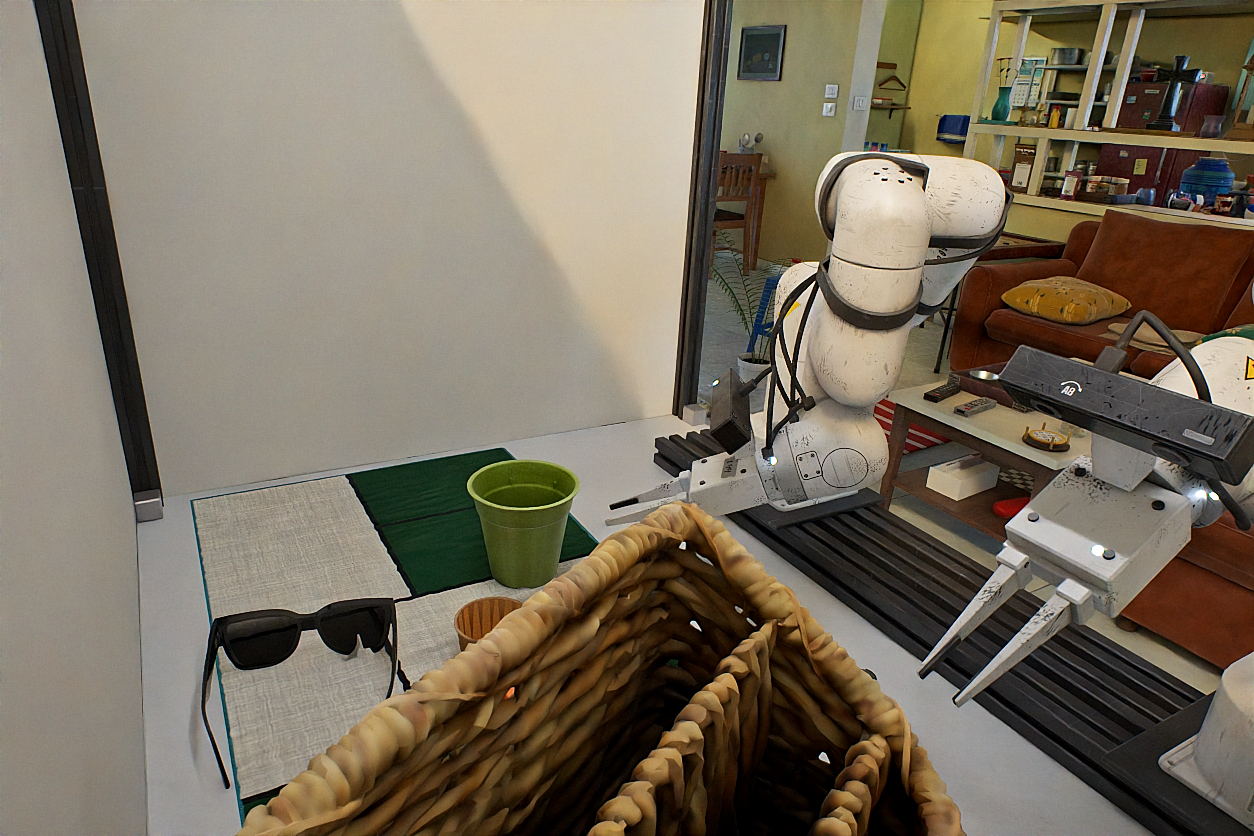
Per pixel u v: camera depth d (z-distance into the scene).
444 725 0.358
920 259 0.679
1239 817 0.571
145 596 0.823
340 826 0.308
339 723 0.674
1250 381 0.459
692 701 0.429
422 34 0.976
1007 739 0.701
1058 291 3.582
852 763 0.469
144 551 0.900
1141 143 4.020
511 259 1.135
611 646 0.483
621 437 1.274
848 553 0.900
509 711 0.387
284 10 0.898
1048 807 0.634
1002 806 0.633
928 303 0.879
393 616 0.727
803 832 0.538
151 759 0.630
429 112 1.012
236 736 0.655
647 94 1.150
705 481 0.803
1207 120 3.899
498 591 0.864
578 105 1.105
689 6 1.134
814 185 6.016
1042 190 4.674
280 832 0.274
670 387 1.357
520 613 0.392
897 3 8.862
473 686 0.353
